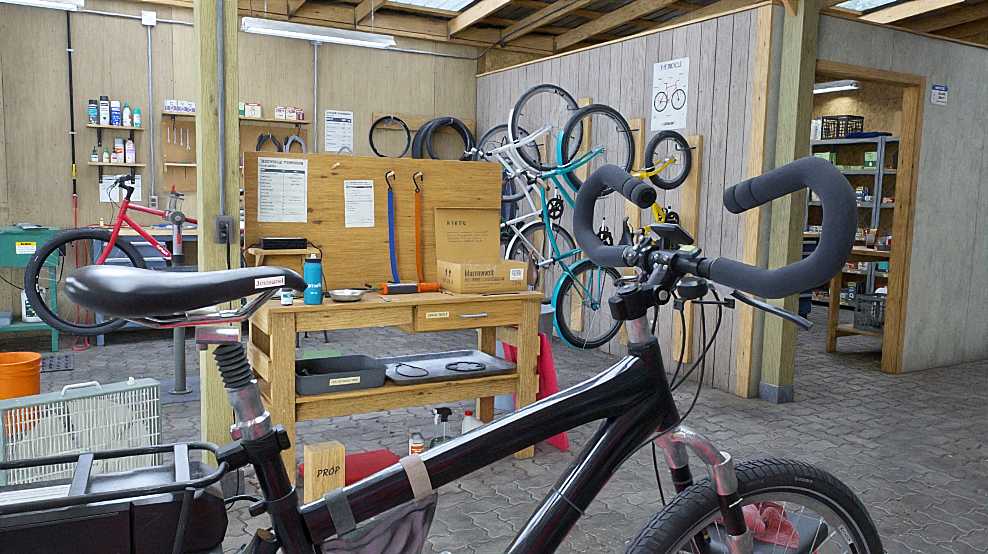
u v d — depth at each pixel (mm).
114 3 6125
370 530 983
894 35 5138
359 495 960
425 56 7503
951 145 5605
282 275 888
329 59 7035
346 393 3135
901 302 5494
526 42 7965
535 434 1053
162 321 875
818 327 7502
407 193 3616
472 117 7832
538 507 1100
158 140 6393
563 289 5408
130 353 5598
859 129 8892
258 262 3257
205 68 2857
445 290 3565
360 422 4105
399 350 5947
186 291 823
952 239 5743
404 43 7381
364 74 7216
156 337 6206
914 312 5600
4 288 5961
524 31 7407
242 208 6691
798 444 3923
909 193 5411
